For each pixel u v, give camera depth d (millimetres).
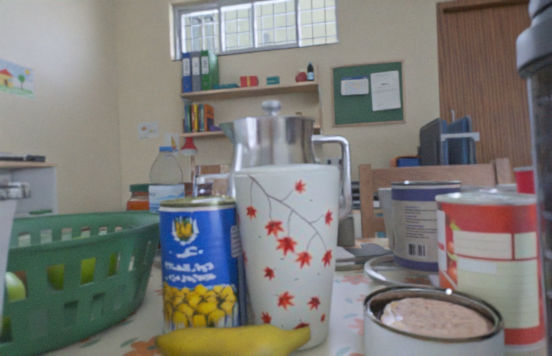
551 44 164
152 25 3042
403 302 254
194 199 330
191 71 2741
